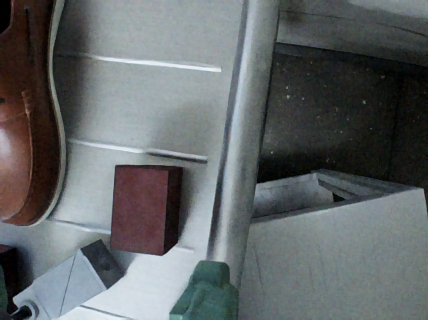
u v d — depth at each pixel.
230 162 0.329
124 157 0.362
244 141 0.327
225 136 0.337
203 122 0.353
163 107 0.358
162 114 0.358
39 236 0.372
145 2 0.361
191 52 0.355
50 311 0.323
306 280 0.417
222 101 0.351
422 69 1.100
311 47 1.121
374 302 0.407
